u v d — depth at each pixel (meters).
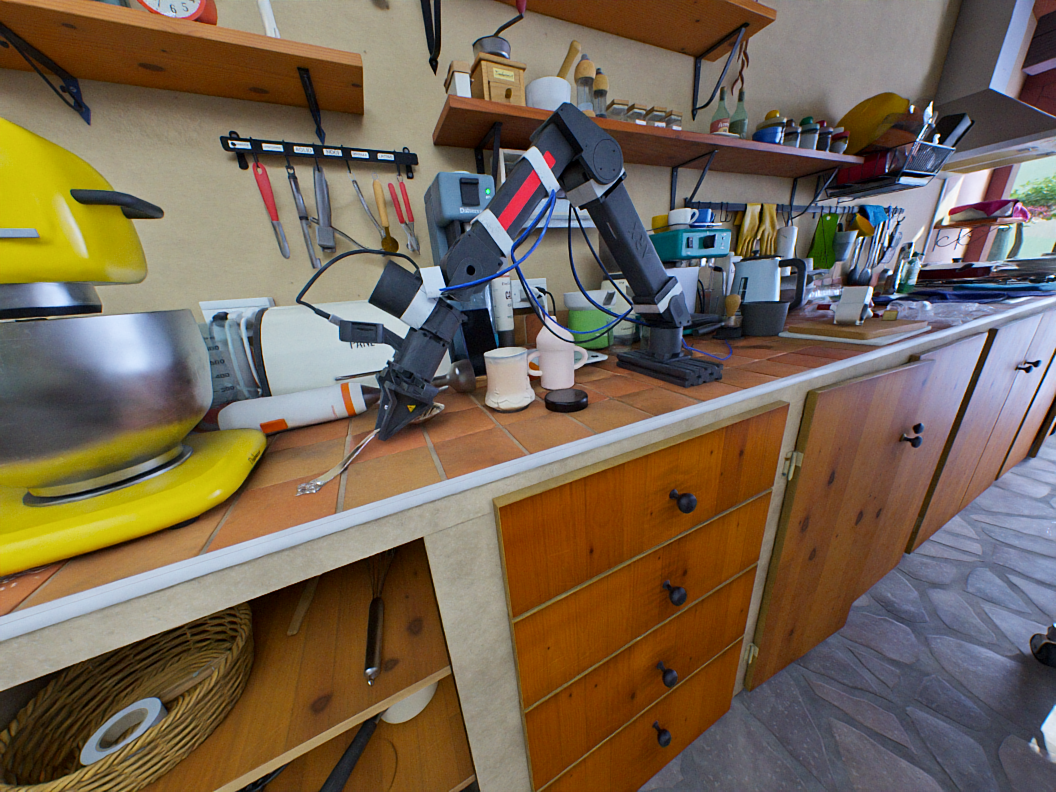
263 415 0.487
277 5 0.669
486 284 0.447
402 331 0.696
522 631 0.435
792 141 1.205
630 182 1.118
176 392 0.320
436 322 0.434
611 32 0.955
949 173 1.887
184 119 0.657
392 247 0.820
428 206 0.803
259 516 0.322
